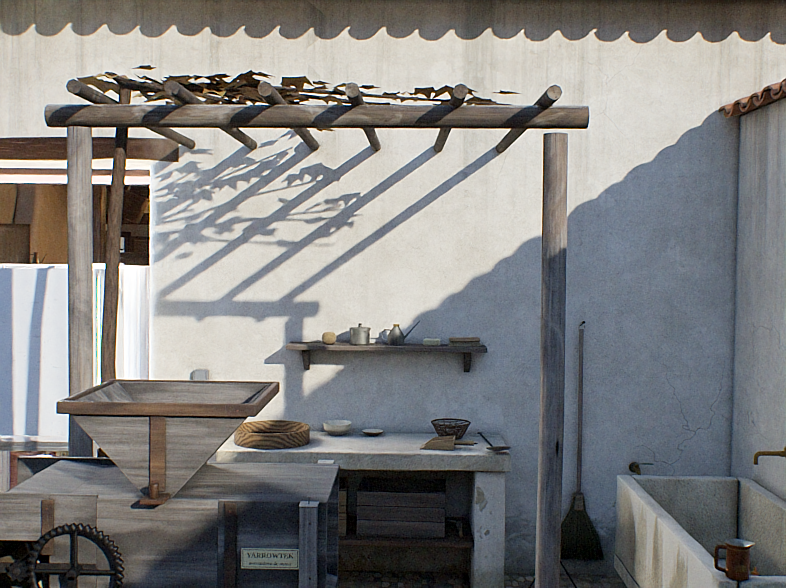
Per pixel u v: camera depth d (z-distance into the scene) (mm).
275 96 3427
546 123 3500
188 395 3162
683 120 5132
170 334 5211
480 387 5203
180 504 2706
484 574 4713
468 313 5188
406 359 5202
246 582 2712
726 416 5191
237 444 4780
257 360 5212
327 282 5191
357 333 5043
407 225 5172
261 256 5191
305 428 4988
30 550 2807
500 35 5127
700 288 5167
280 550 2707
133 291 5359
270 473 3052
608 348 5187
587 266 5171
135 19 5148
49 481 2914
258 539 2707
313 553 2656
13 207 11768
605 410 5200
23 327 4633
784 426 4466
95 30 5154
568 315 5183
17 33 5159
